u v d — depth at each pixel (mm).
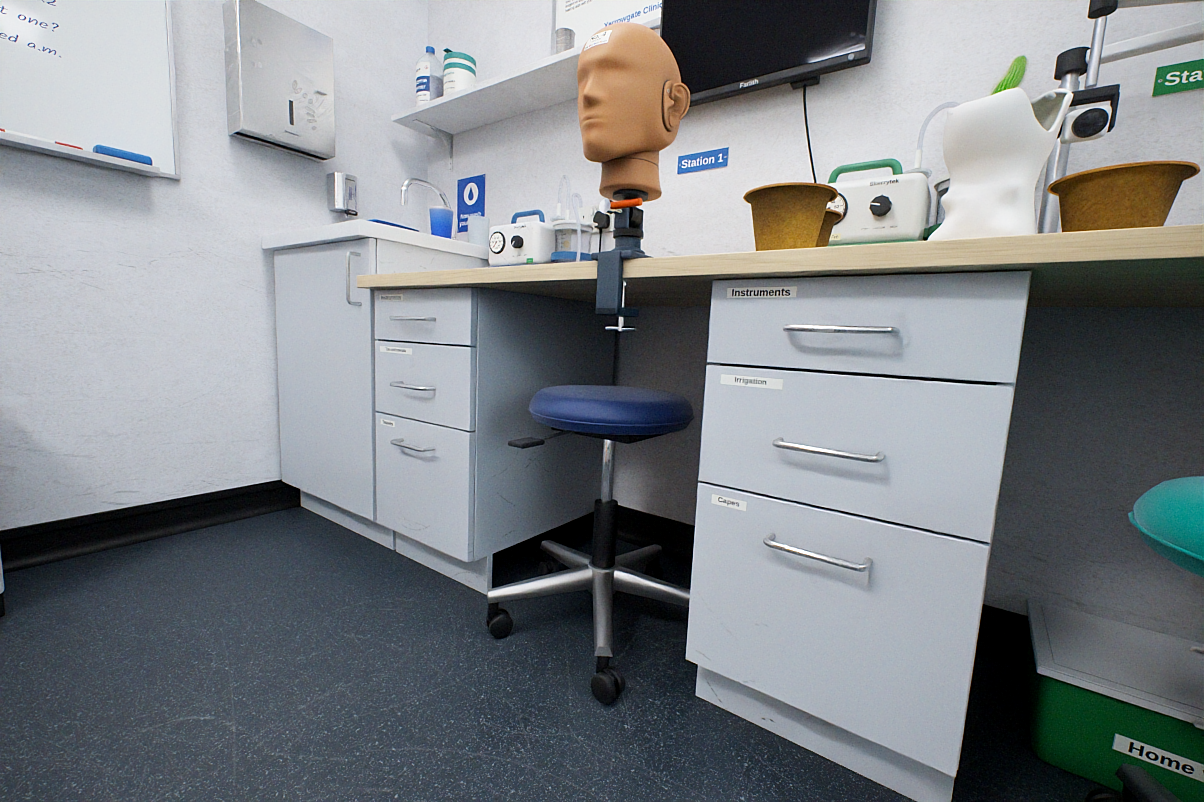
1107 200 594
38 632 1024
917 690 664
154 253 1427
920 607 655
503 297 1183
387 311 1297
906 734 676
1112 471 971
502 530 1265
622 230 843
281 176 1660
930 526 642
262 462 1708
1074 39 956
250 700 866
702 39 1294
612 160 811
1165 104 896
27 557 1291
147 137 1380
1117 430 963
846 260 639
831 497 708
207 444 1578
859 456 649
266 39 1493
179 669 934
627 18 1490
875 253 620
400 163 1986
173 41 1410
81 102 1275
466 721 841
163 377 1473
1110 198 592
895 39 1120
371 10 1833
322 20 1707
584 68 754
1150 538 475
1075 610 1017
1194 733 702
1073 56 872
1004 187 586
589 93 737
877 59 1142
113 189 1347
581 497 1519
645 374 1555
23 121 1202
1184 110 884
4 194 1199
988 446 602
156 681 901
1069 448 1004
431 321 1196
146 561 1340
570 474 1463
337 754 765
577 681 950
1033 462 1038
